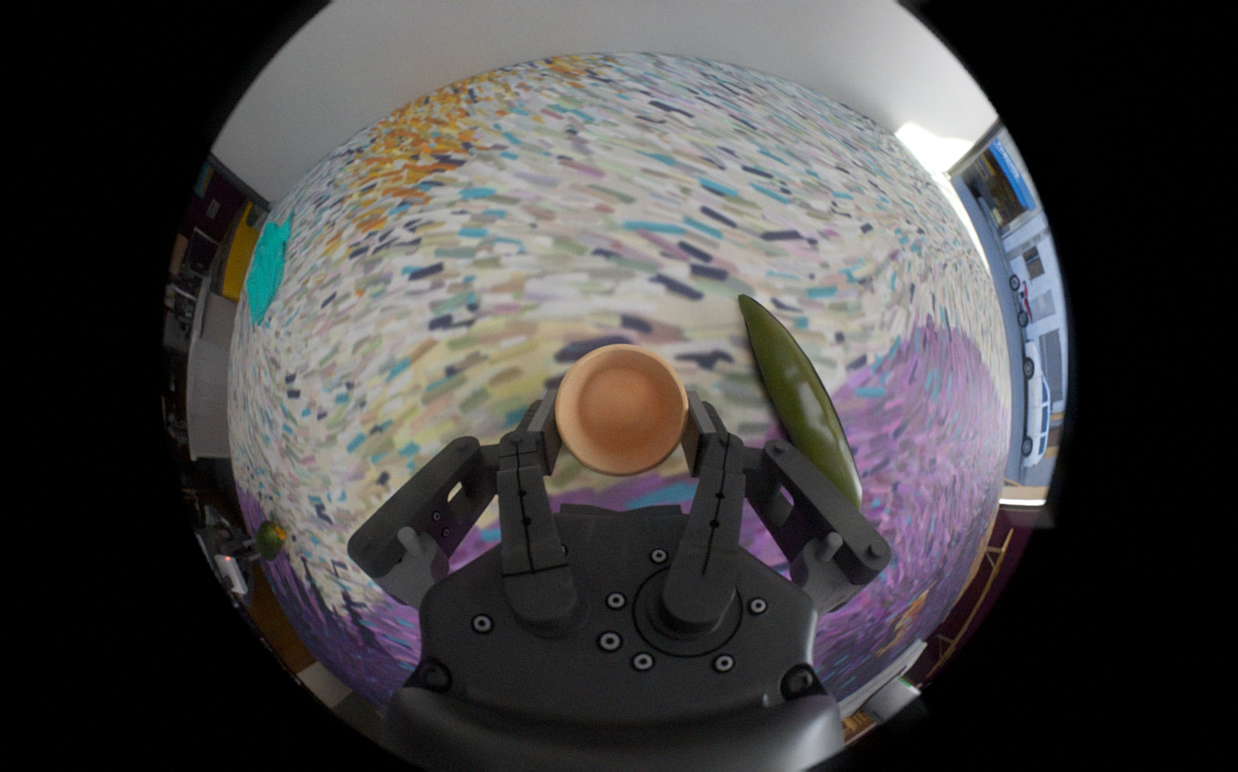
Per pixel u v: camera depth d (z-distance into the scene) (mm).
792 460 73
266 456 149
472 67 228
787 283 178
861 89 194
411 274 182
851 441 158
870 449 156
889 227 194
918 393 162
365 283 182
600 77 228
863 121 244
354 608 123
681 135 205
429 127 220
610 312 174
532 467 69
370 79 156
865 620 118
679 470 158
